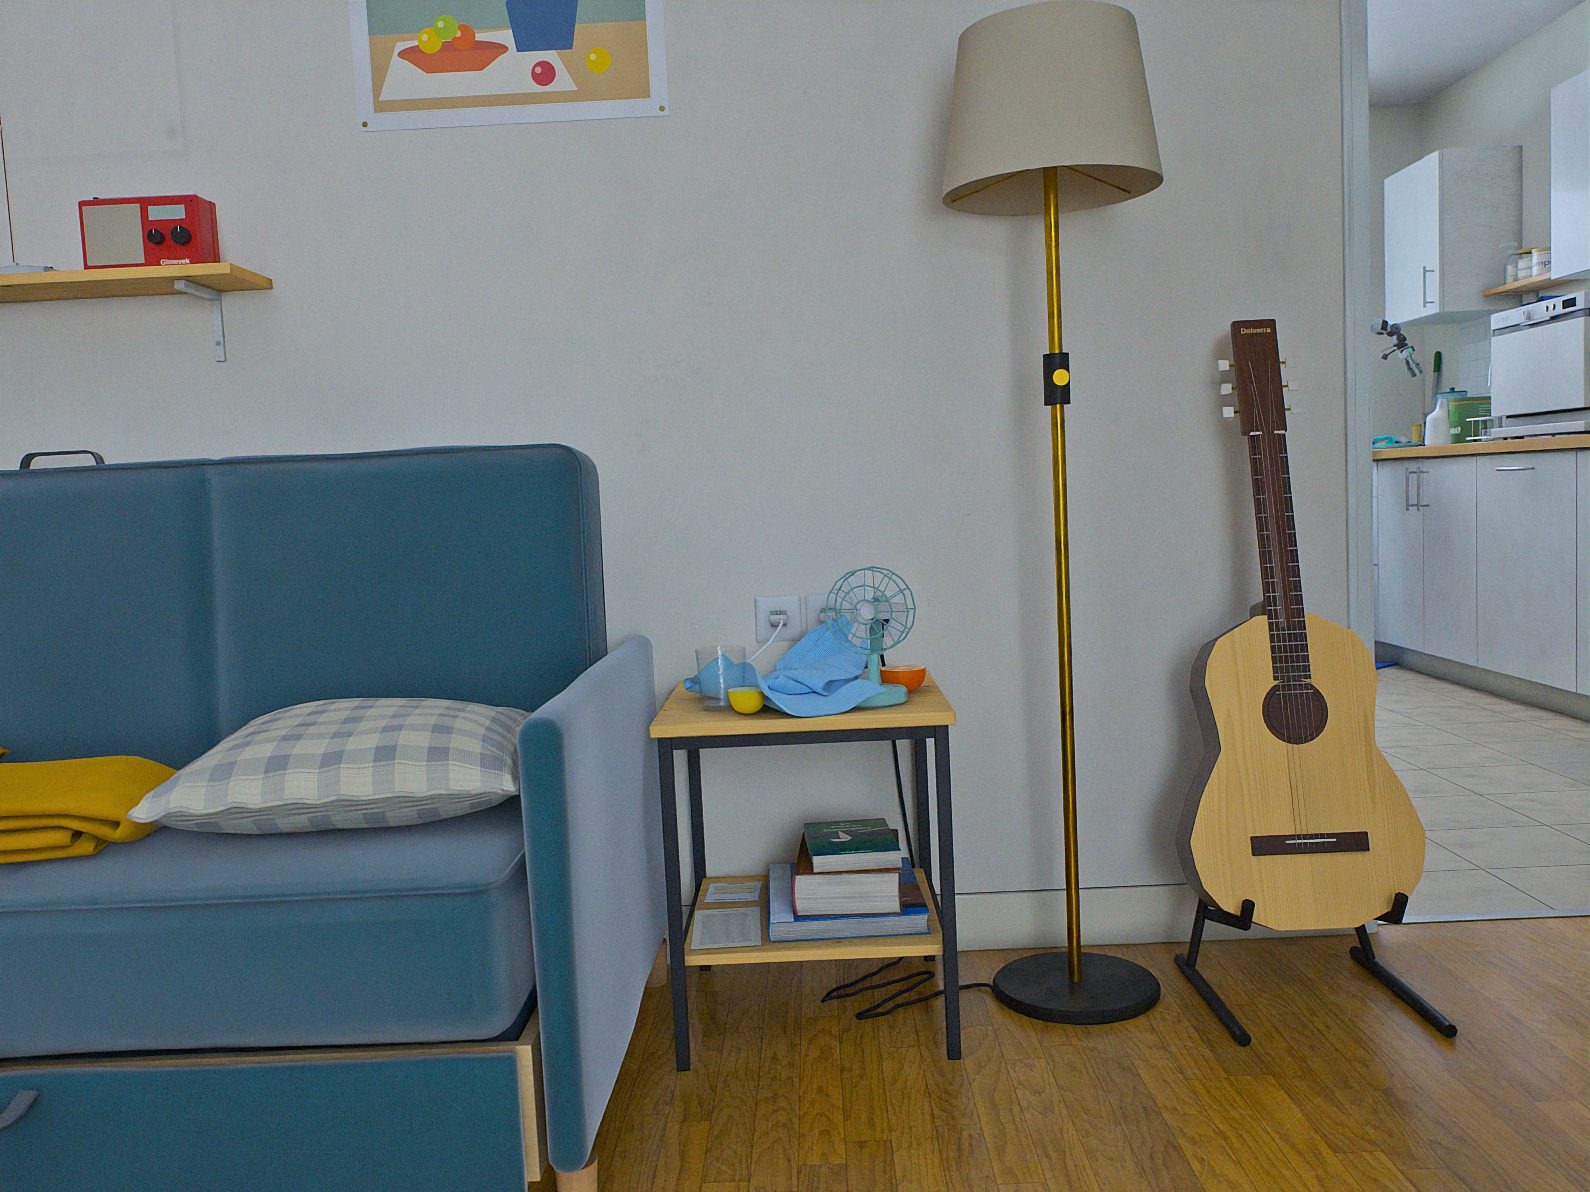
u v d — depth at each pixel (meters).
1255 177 2.231
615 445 2.283
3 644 2.080
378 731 1.639
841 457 2.280
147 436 2.292
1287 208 2.235
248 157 2.249
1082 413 2.269
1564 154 4.389
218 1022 1.422
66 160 2.253
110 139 2.249
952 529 2.289
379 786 1.564
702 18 2.220
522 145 2.242
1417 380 6.162
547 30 2.223
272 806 1.551
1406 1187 1.510
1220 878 2.006
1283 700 2.045
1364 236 2.232
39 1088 1.430
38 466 2.299
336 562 2.068
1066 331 2.257
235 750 1.610
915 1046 1.955
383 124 2.240
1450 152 5.248
